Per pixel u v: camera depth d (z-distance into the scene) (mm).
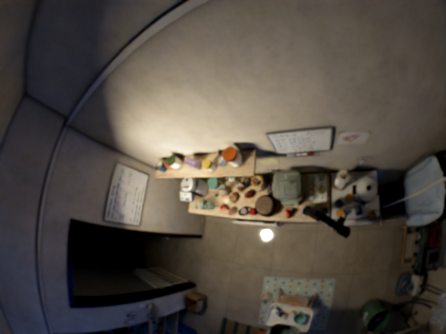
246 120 908
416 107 427
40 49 349
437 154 629
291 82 595
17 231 539
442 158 502
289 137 984
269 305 1884
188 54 533
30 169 719
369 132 750
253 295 2058
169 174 1581
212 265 2553
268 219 1592
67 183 1137
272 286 1990
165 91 743
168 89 729
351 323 1167
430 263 585
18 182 614
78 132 1244
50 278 767
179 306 2144
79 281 1532
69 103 820
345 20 282
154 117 976
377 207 1084
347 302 1366
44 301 587
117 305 1305
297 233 2119
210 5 343
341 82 518
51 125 877
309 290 1720
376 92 486
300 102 694
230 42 470
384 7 165
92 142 1383
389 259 1278
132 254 3589
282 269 2028
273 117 842
